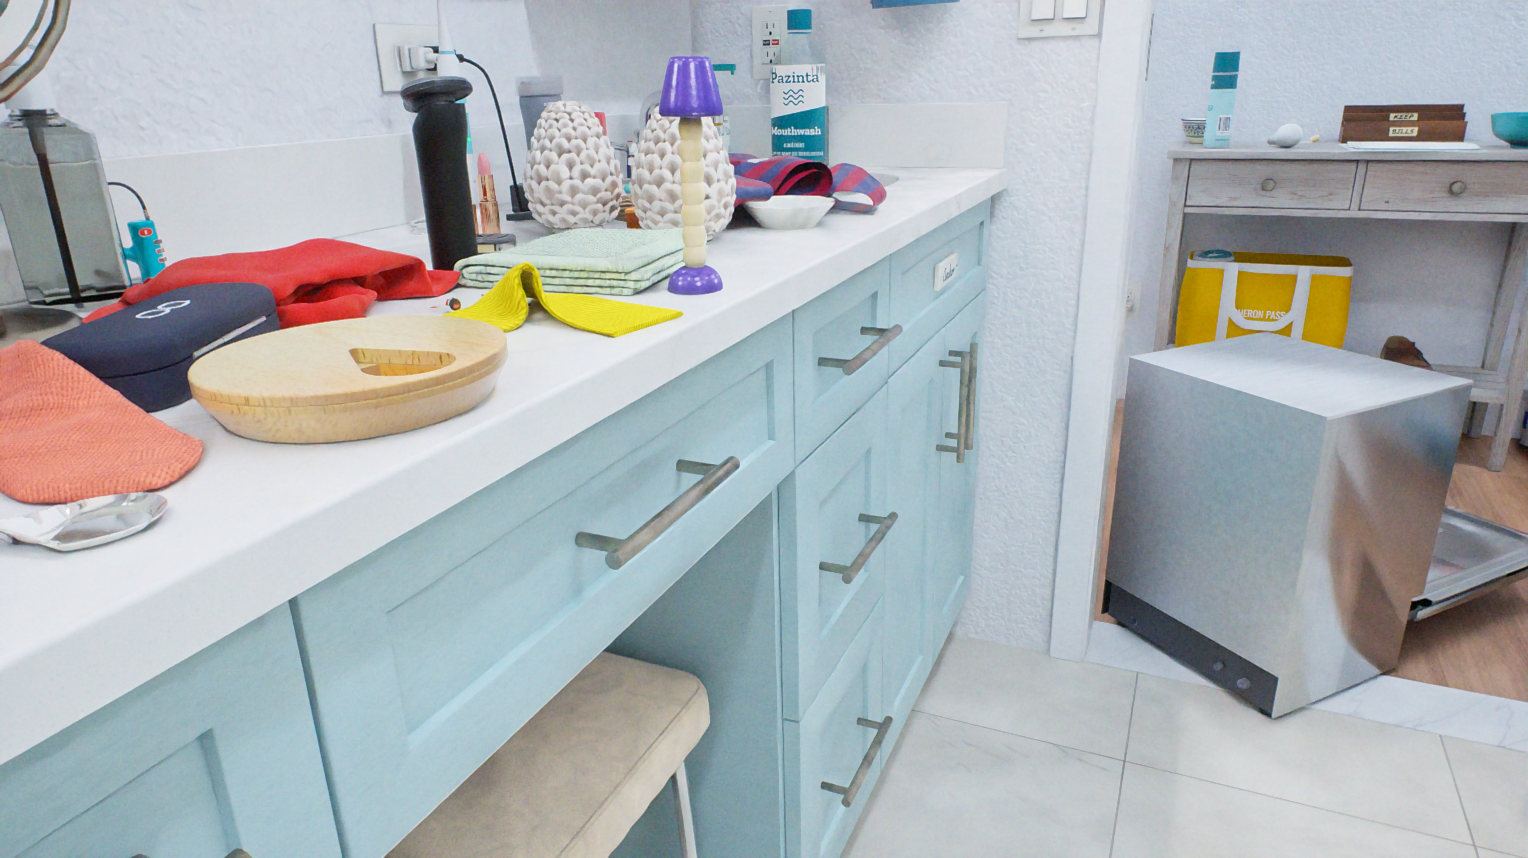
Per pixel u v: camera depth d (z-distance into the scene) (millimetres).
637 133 1497
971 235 1515
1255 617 1581
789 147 1620
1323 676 1618
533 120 1155
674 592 1013
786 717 1019
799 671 994
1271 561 1537
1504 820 1391
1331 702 1647
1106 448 1671
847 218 1082
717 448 773
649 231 863
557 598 593
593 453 598
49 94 693
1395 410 1487
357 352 503
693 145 705
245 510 381
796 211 997
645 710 943
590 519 616
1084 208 1540
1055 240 1573
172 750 362
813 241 943
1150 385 1696
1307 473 1457
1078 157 1520
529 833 793
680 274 732
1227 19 2730
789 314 859
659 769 906
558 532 586
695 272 730
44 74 689
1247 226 2871
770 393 850
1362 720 1606
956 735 1595
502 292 672
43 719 297
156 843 369
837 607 1109
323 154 1016
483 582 527
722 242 951
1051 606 1778
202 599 341
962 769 1518
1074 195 1540
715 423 765
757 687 1007
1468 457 2631
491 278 764
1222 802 1437
